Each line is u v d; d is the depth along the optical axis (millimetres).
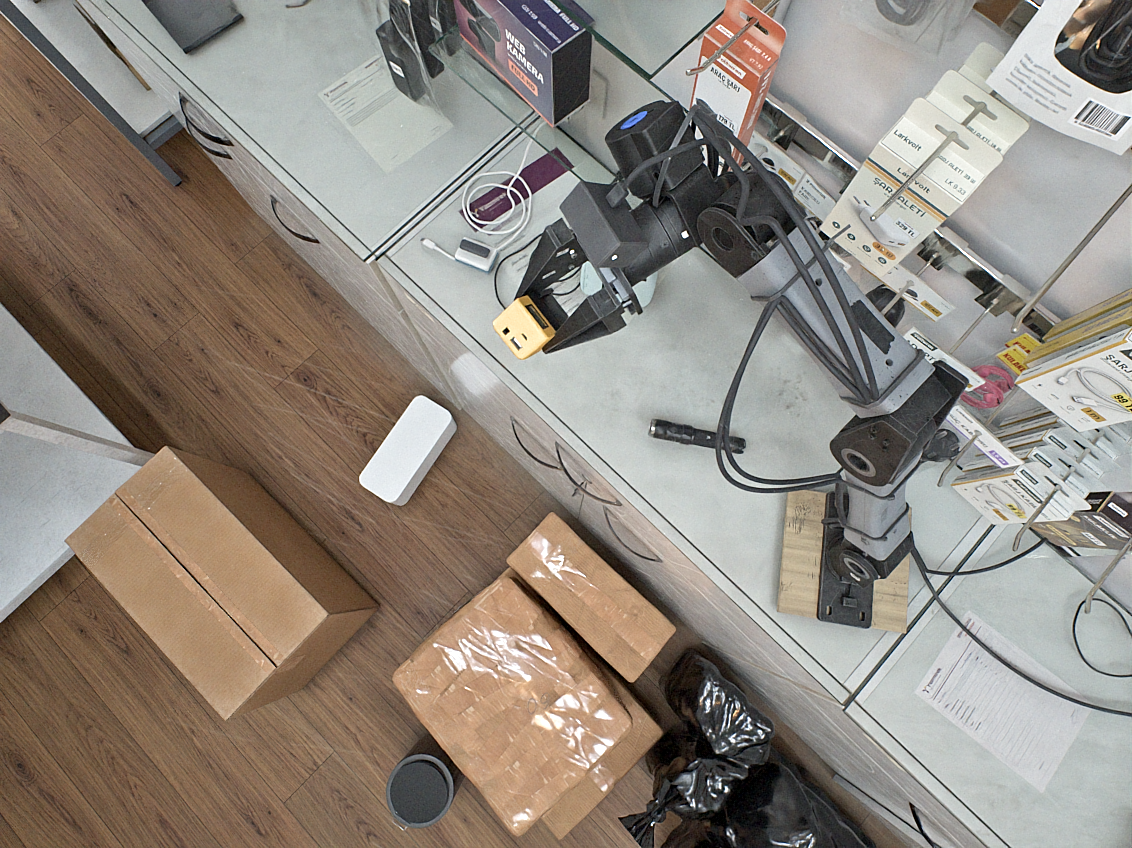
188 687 1822
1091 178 559
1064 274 645
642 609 1537
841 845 1426
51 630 1857
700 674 1526
